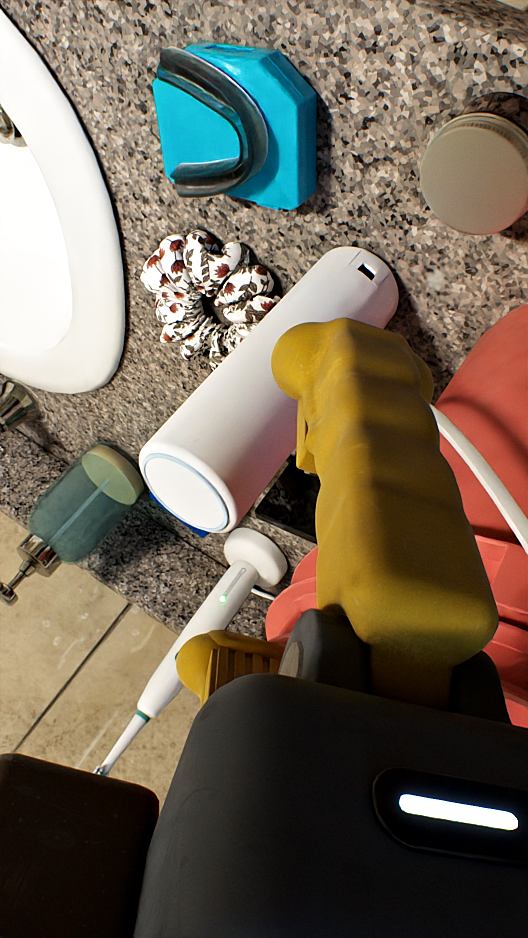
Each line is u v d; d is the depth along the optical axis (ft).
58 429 2.216
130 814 0.238
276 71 0.870
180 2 0.914
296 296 0.982
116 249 1.371
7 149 2.012
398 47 0.803
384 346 0.433
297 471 1.377
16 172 2.063
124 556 2.201
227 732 0.181
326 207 1.044
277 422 0.856
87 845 0.222
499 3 0.800
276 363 0.475
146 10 0.952
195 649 0.598
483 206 0.764
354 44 0.830
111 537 2.233
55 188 1.311
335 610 0.270
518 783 0.184
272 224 1.129
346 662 0.232
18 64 1.123
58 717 1.946
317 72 0.886
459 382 0.895
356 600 0.237
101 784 0.246
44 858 0.212
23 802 0.228
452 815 0.164
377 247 1.045
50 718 1.941
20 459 2.353
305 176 0.975
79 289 1.517
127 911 0.205
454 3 0.772
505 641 0.512
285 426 0.867
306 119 0.908
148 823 0.239
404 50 0.801
